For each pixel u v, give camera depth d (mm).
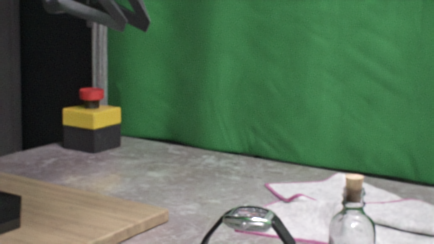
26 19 2446
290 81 1199
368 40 1132
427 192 1059
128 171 1139
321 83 1172
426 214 927
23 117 2498
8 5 2430
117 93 1385
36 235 815
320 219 896
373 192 1016
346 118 1163
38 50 2432
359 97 1149
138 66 1355
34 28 2431
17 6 2446
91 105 1265
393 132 1131
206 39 1267
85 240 802
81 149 1254
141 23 760
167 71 1340
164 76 1344
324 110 1175
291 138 1208
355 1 1136
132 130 1373
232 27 1247
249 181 1097
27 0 2435
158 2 1331
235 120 1265
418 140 1110
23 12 2450
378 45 1126
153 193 1030
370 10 1126
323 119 1177
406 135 1121
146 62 1350
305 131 1192
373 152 1148
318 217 899
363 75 1142
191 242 848
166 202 991
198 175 1124
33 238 805
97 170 1141
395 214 931
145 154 1245
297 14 1180
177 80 1328
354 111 1156
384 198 994
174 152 1262
